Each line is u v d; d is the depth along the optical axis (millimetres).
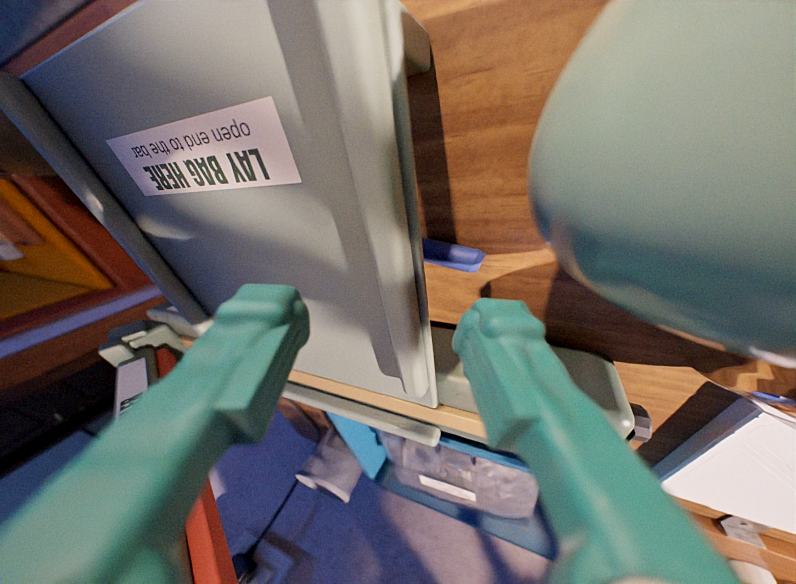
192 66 81
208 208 121
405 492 363
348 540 441
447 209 148
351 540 441
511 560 401
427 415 167
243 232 122
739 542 217
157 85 90
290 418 545
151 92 93
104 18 925
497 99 111
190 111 92
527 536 308
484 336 66
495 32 99
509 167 124
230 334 58
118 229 146
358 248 102
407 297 95
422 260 97
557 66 99
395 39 60
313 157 85
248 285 67
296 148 86
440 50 108
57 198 1290
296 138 83
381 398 176
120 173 129
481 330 67
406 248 86
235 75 78
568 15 90
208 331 59
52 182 1270
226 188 108
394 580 394
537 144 60
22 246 1511
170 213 134
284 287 68
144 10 76
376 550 427
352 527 457
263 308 59
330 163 84
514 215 137
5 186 1161
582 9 88
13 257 1572
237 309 59
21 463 1713
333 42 55
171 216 136
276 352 54
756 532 219
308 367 189
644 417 141
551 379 56
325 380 192
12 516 1714
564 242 59
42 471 1803
